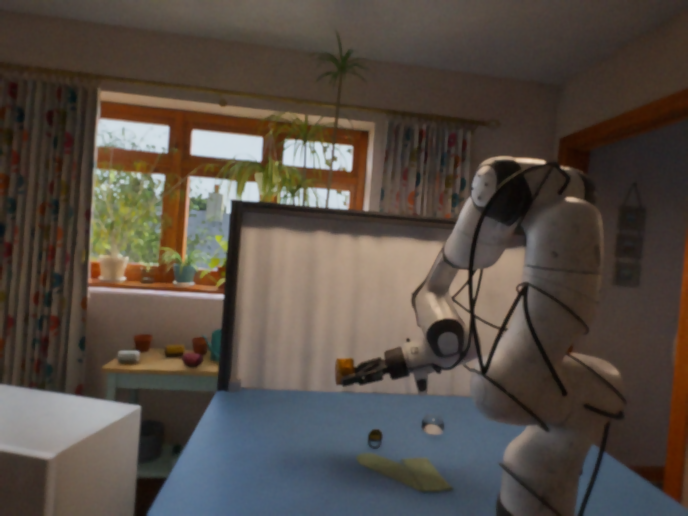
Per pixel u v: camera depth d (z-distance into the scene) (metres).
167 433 2.264
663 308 2.617
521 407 0.597
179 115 2.400
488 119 2.439
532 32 1.936
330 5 1.843
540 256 0.627
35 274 2.063
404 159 2.328
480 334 1.625
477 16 1.841
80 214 2.078
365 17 1.918
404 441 1.198
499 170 0.664
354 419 1.323
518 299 0.623
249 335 1.533
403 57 2.287
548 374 0.599
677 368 1.584
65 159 2.070
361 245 1.565
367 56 2.308
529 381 0.600
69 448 1.082
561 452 0.632
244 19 2.017
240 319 1.518
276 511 0.845
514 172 0.657
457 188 2.328
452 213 2.358
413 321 1.598
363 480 0.982
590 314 0.611
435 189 2.331
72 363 2.087
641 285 2.593
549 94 2.482
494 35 1.988
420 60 2.307
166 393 2.257
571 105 2.359
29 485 1.026
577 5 1.707
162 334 2.246
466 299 1.617
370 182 2.363
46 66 2.137
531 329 0.595
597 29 1.870
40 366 2.054
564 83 2.439
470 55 2.205
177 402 2.266
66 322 2.096
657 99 1.784
